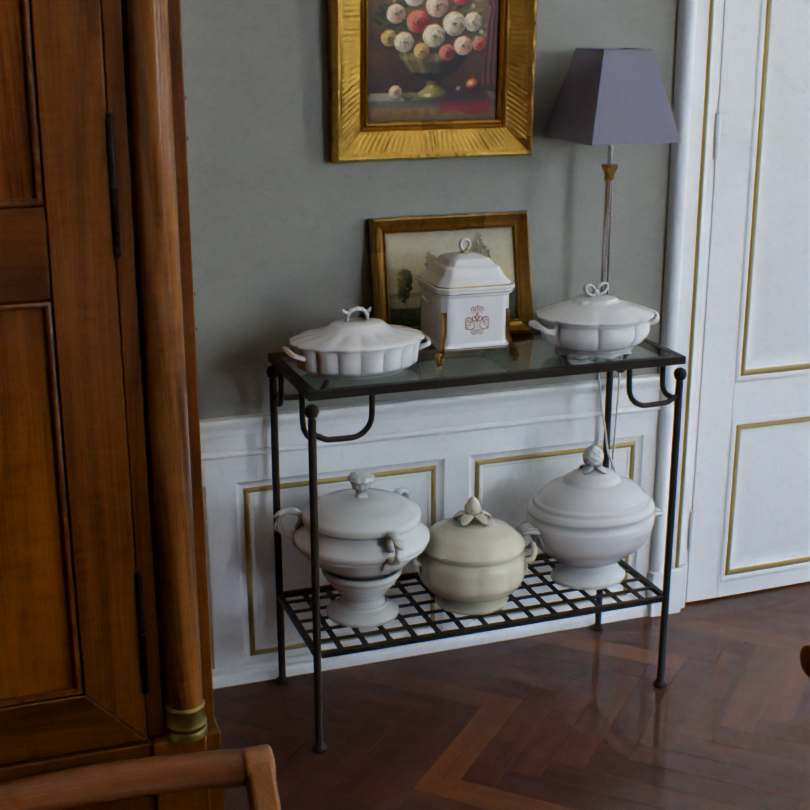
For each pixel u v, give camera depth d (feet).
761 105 10.496
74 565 7.453
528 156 9.936
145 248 7.073
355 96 9.256
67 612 7.557
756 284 10.988
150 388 7.315
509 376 9.008
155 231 7.031
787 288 11.086
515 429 10.501
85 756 7.793
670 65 10.129
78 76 6.730
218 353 9.538
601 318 9.204
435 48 9.396
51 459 7.279
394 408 10.042
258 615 10.218
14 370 7.075
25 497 7.288
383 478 10.251
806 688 10.178
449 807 8.662
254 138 9.195
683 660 10.632
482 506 10.630
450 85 9.520
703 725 9.656
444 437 10.305
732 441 11.304
